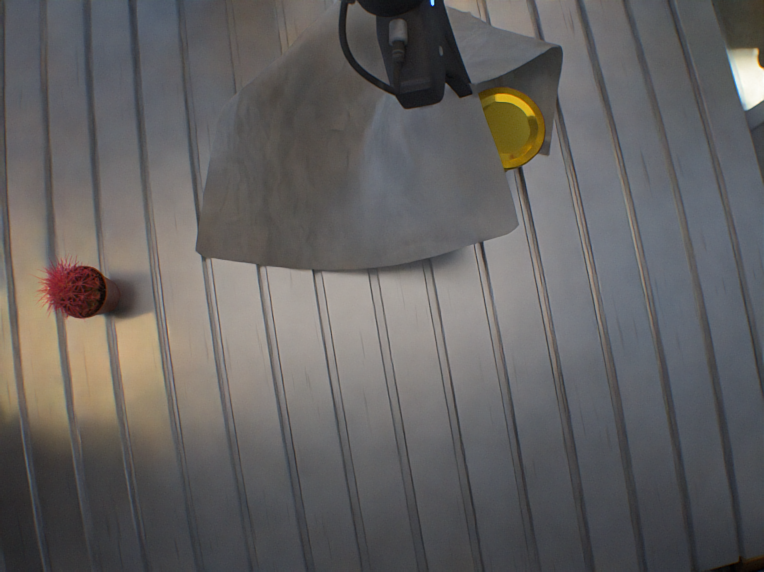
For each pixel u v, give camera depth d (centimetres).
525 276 63.4
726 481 61.0
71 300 54.8
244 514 61.6
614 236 64.0
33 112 65.3
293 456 62.3
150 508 60.4
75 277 55.1
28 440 61.9
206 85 65.7
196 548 61.1
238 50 66.2
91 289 56.8
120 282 63.1
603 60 66.3
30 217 63.9
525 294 63.2
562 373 62.3
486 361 62.4
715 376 62.8
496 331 63.9
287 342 62.5
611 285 63.4
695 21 67.1
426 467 61.1
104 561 59.6
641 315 63.0
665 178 64.8
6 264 63.5
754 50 152.4
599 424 61.7
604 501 60.7
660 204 64.4
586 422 61.7
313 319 62.8
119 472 60.8
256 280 63.2
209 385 61.9
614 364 62.4
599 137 65.3
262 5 66.9
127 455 61.8
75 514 60.2
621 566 59.9
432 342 62.6
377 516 60.5
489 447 61.4
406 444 61.4
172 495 60.6
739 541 61.2
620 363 62.4
